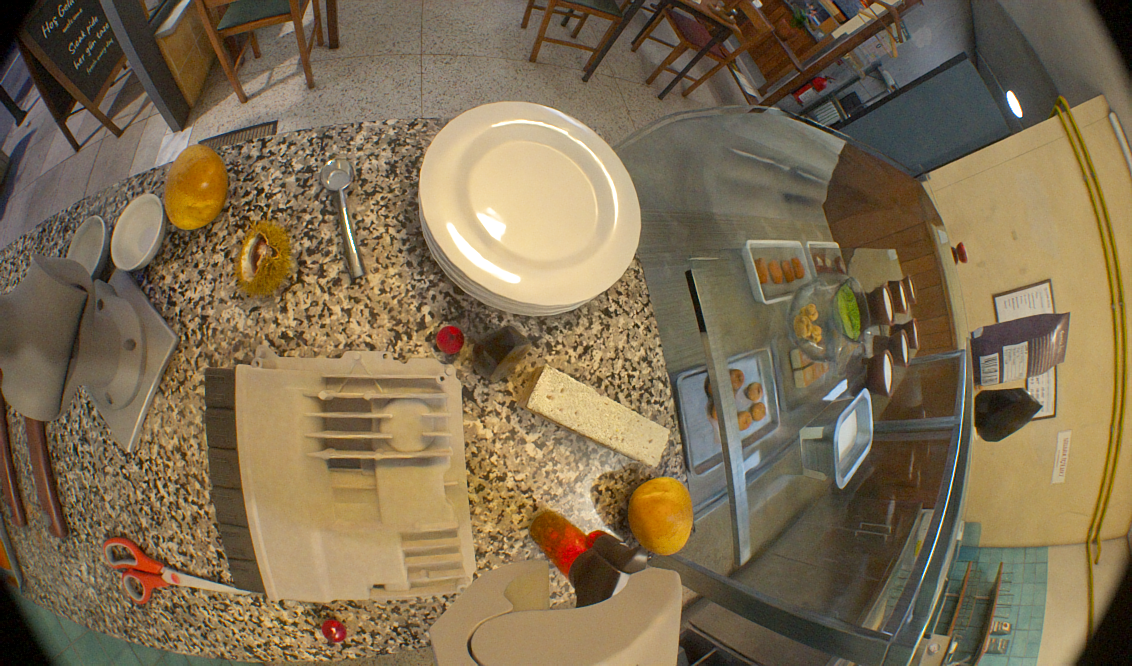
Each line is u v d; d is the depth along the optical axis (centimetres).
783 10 222.4
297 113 106.8
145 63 38.1
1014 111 93.8
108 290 12.9
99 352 10.2
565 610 9.9
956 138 99.8
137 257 15.8
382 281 27.8
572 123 32.8
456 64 143.2
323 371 23.7
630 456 31.1
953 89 87.9
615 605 10.1
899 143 139.7
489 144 29.5
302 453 19.3
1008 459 76.8
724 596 33.3
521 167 30.7
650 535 27.8
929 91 104.8
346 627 19.3
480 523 27.0
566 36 180.0
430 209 25.2
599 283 30.2
